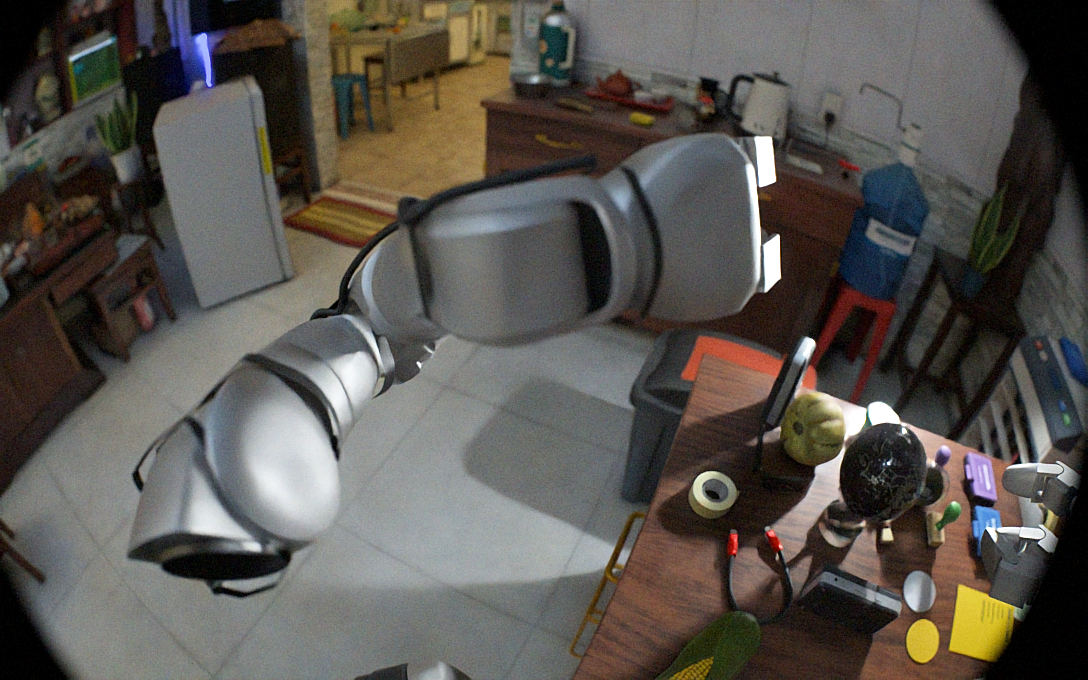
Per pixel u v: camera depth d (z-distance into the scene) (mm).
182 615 1006
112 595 979
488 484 1451
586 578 1236
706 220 211
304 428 199
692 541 537
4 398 1143
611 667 425
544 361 1843
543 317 180
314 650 1020
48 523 1077
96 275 1507
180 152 1543
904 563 481
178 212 1668
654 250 192
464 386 1736
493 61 5721
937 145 1315
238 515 156
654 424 1170
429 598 1172
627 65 1736
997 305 1213
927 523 513
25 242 1237
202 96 1704
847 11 1226
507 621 1137
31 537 1009
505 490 1438
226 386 178
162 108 1653
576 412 1671
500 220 170
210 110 1527
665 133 1419
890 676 367
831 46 1338
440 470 1478
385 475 1450
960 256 1475
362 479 1433
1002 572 180
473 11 5005
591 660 432
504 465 1504
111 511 1193
